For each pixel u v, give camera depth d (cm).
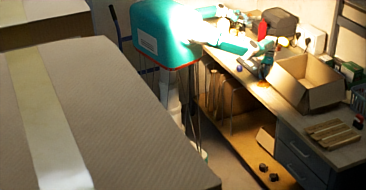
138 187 41.6
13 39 76.7
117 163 44.4
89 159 45.1
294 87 233.6
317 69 253.2
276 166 299.1
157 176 42.7
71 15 78.8
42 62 63.2
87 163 44.6
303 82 263.2
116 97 54.7
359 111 233.0
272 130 318.8
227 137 327.5
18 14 79.1
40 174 43.5
